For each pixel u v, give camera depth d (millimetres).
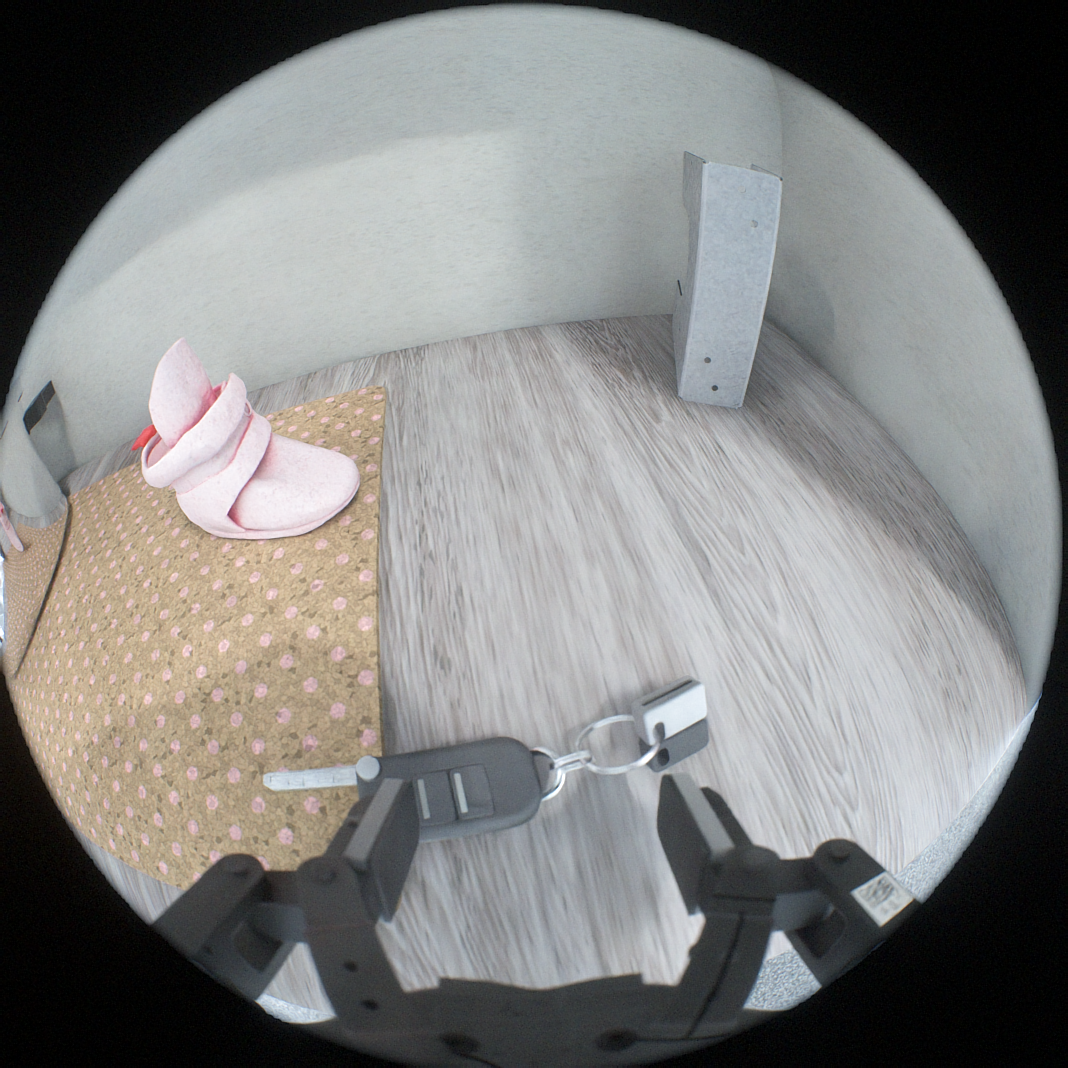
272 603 195
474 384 301
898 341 227
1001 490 160
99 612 196
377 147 225
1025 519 137
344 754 150
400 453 261
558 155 255
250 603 195
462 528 221
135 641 183
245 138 178
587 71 193
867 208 191
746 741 147
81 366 257
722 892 59
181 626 188
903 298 204
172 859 113
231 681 170
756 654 168
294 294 300
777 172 263
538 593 195
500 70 189
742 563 196
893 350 235
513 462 248
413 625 189
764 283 200
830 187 217
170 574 210
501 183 268
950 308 161
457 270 319
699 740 141
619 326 347
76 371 257
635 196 287
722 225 183
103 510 258
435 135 228
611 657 174
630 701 162
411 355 338
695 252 208
